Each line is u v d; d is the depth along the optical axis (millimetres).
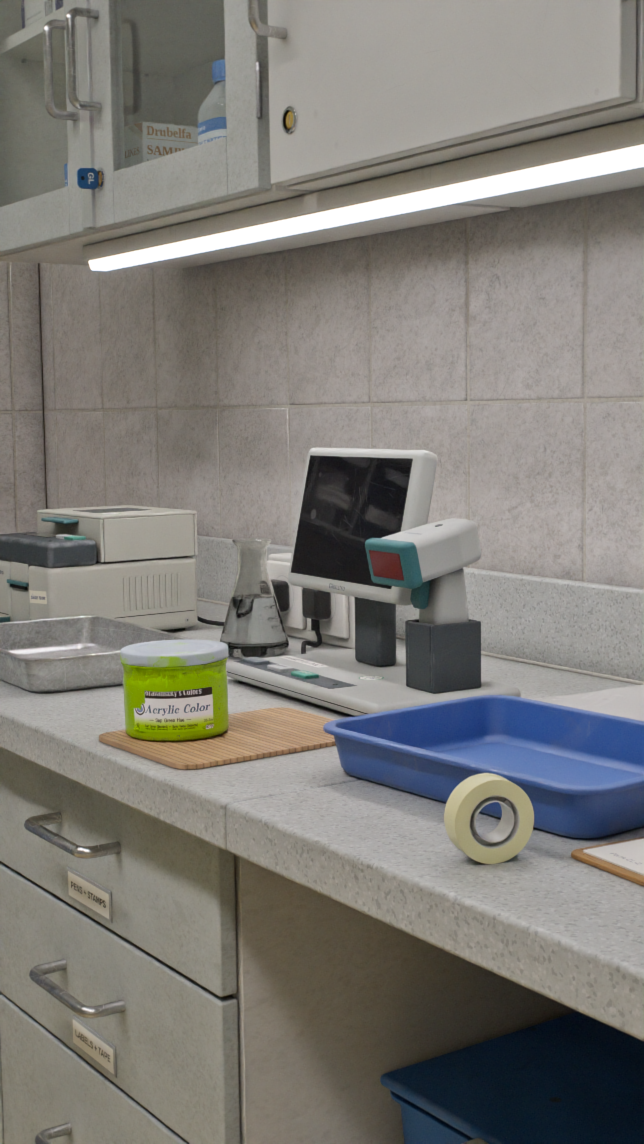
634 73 1149
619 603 1630
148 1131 1386
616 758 1236
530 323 1752
